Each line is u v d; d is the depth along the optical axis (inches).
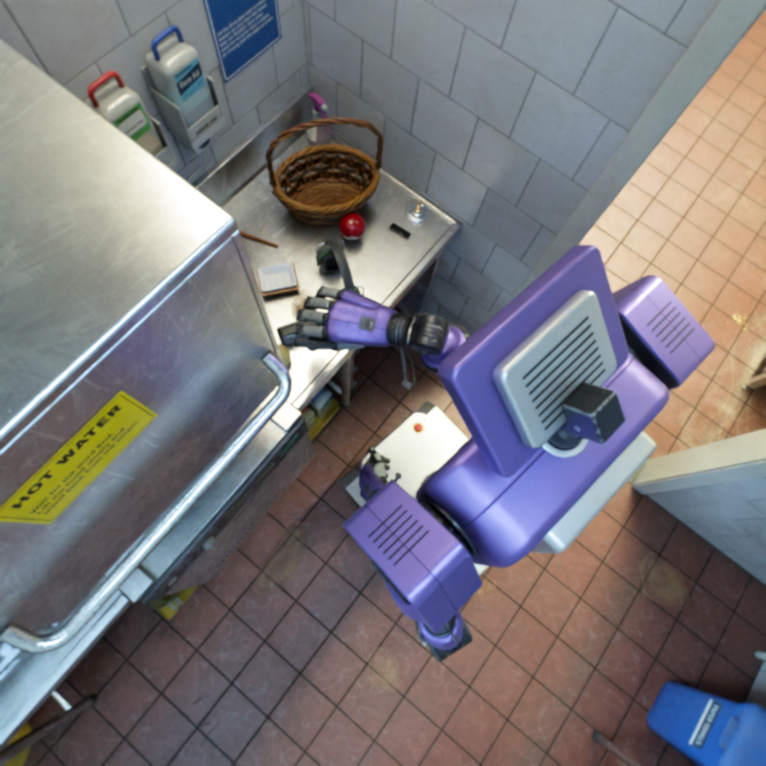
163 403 29.20
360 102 64.39
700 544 94.24
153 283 21.98
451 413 98.53
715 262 113.18
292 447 66.00
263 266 65.87
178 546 56.17
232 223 23.32
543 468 35.69
